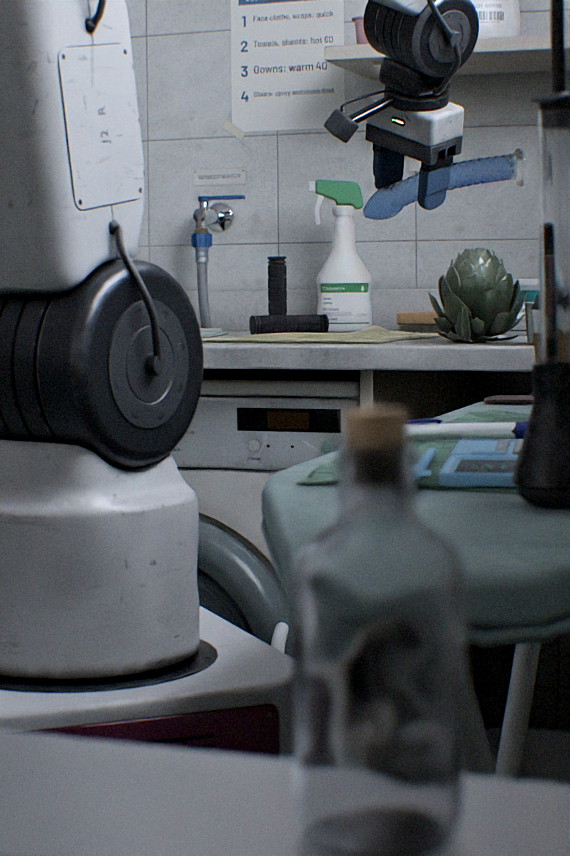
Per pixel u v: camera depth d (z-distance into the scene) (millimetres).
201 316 2717
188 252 2799
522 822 373
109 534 1102
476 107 2602
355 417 351
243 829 371
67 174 1081
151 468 1159
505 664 2671
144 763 424
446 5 1562
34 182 1080
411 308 2656
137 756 431
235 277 2773
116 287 1103
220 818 379
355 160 2681
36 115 1067
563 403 815
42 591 1100
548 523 777
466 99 2607
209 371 2367
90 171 1098
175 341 1160
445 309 2053
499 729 2480
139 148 1143
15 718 1043
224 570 2128
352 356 2033
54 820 378
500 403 1529
